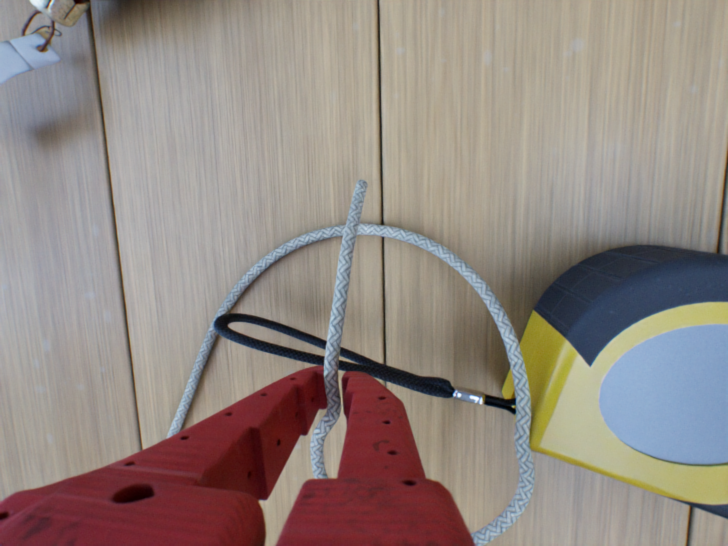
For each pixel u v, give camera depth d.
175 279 0.154
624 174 0.124
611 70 0.120
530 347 0.123
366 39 0.130
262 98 0.138
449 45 0.126
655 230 0.125
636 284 0.095
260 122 0.139
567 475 0.141
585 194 0.126
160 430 0.165
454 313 0.139
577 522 0.143
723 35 0.114
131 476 0.061
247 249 0.147
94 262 0.158
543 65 0.123
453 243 0.135
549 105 0.124
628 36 0.118
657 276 0.094
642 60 0.118
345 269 0.107
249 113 0.140
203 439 0.073
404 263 0.139
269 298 0.149
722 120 0.118
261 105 0.138
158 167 0.148
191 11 0.137
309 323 0.148
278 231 0.144
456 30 0.125
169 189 0.149
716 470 0.098
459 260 0.122
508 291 0.135
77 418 0.171
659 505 0.137
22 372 0.172
